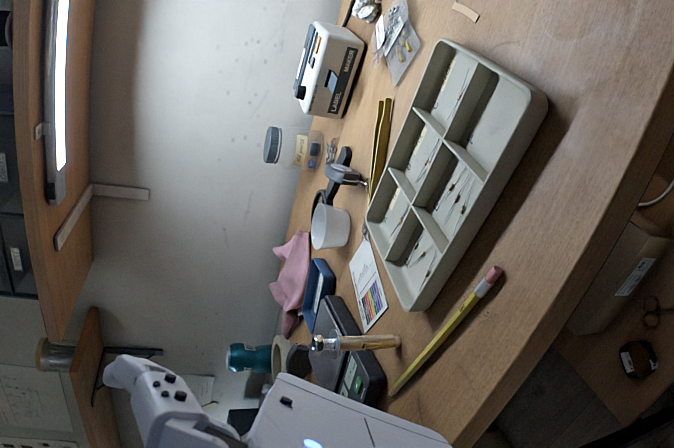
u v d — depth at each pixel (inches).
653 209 24.53
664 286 23.10
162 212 27.62
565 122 7.46
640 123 5.84
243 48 23.67
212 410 40.34
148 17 21.12
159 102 23.84
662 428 24.11
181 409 3.98
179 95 24.00
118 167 25.08
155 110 24.01
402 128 12.77
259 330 35.92
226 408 40.73
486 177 9.17
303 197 26.64
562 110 7.54
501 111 9.15
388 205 14.46
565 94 7.47
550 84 7.87
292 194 29.82
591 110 6.84
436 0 12.59
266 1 22.59
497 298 8.92
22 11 12.23
